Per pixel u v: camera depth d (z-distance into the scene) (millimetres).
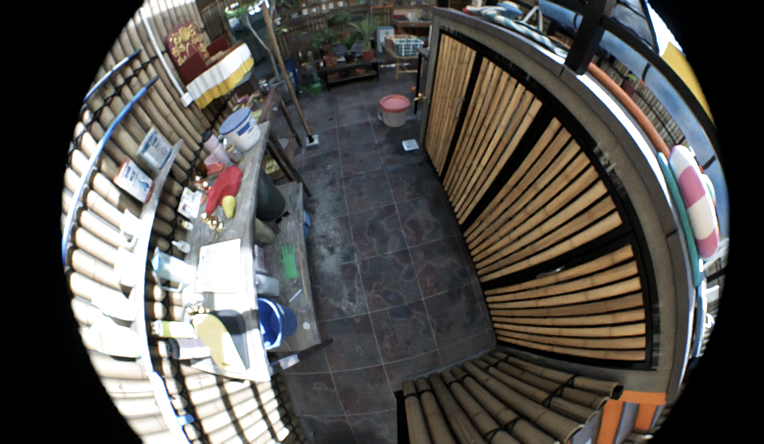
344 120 2088
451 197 1520
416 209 1602
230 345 363
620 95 305
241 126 664
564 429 161
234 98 1079
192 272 524
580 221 447
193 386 291
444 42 900
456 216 1512
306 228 1458
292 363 609
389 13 2515
